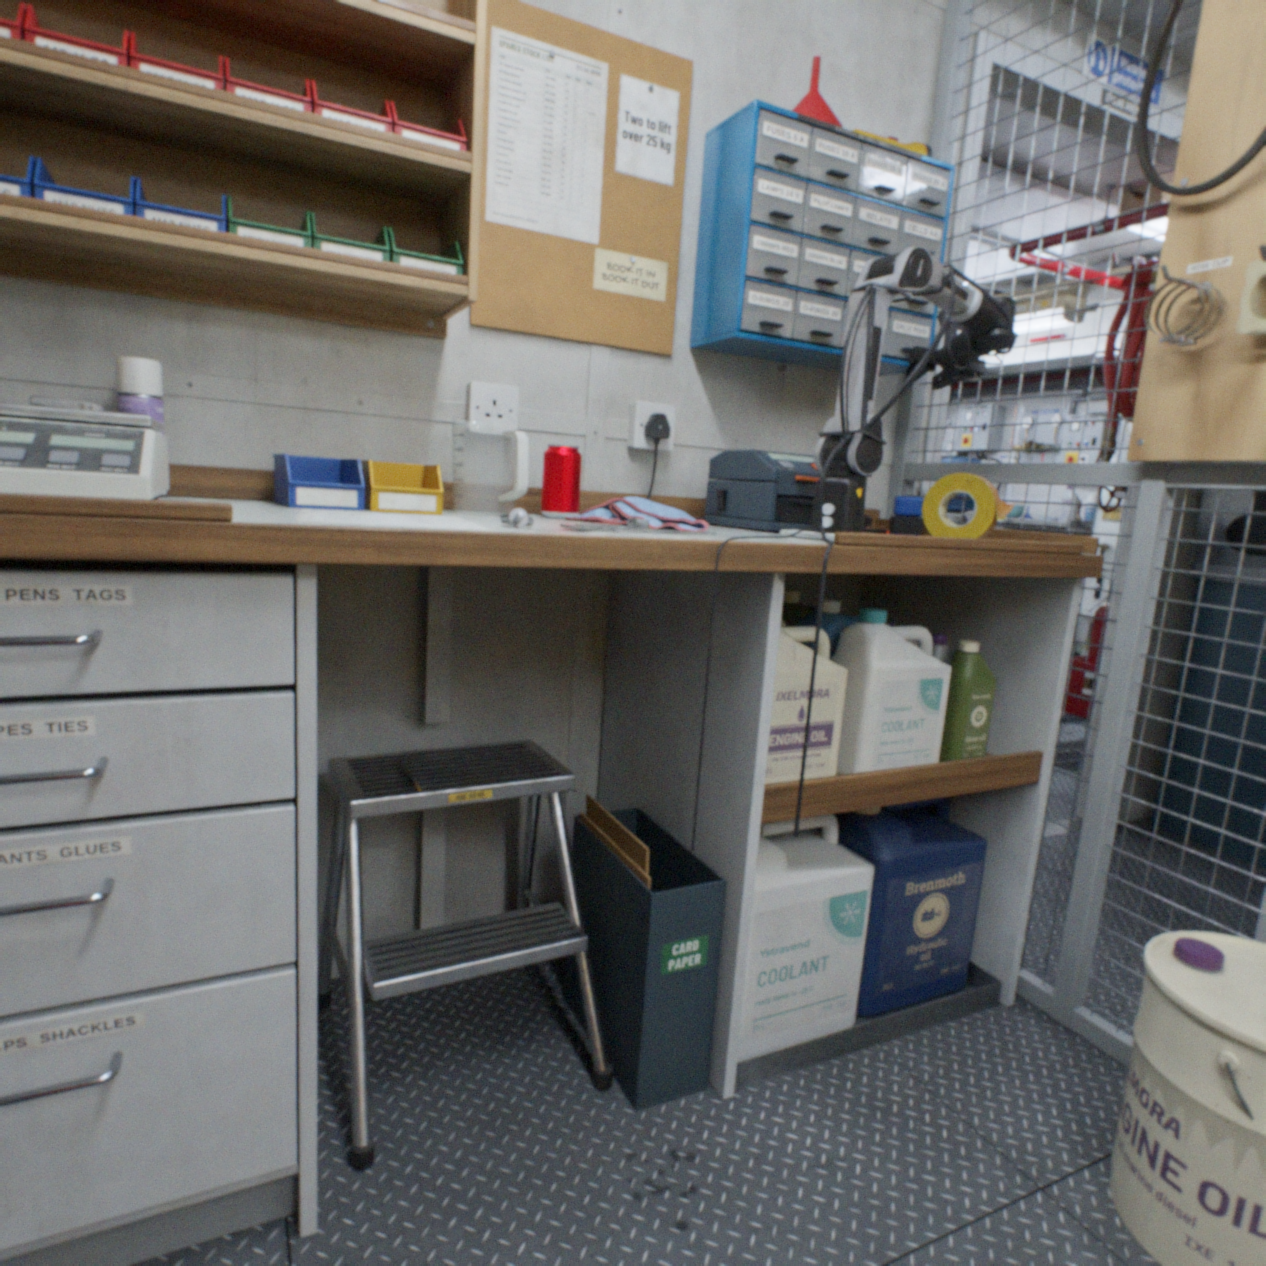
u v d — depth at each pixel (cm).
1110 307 417.7
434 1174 111.0
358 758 135.0
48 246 109.0
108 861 83.2
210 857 87.5
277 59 120.7
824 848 146.5
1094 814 146.4
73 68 96.8
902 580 179.4
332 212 127.5
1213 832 241.9
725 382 165.9
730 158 146.3
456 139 118.8
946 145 174.6
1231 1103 97.2
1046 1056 143.9
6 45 93.8
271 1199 102.0
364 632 143.1
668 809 142.4
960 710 144.4
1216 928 194.1
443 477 144.3
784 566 110.1
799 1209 109.4
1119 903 203.6
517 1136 118.4
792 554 110.3
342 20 111.9
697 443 165.3
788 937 135.1
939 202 158.1
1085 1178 117.8
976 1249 105.2
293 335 129.7
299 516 94.5
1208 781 242.9
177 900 86.9
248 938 90.9
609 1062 132.9
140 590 80.1
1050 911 197.0
